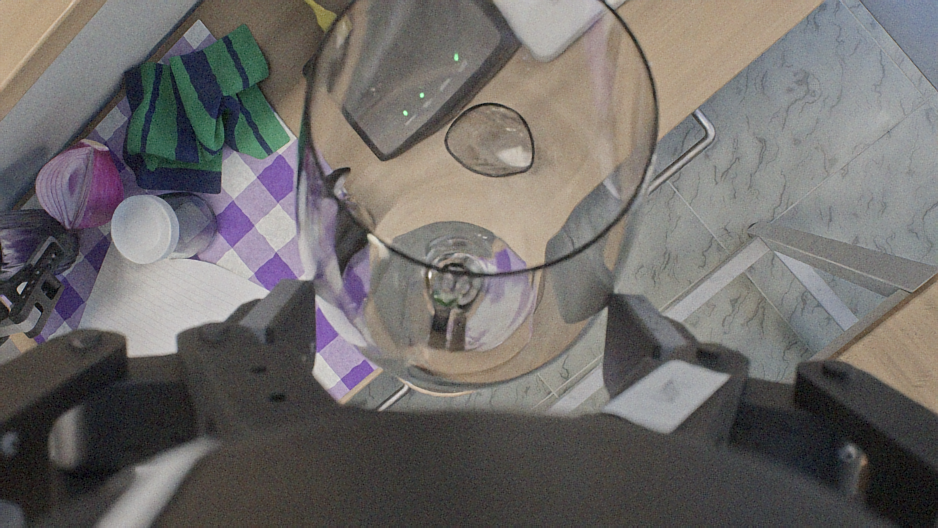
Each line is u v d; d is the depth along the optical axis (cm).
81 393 9.9
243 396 8.2
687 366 9.7
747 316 139.5
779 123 134.5
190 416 11.2
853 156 132.8
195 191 64.4
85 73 60.7
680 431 7.8
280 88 62.5
